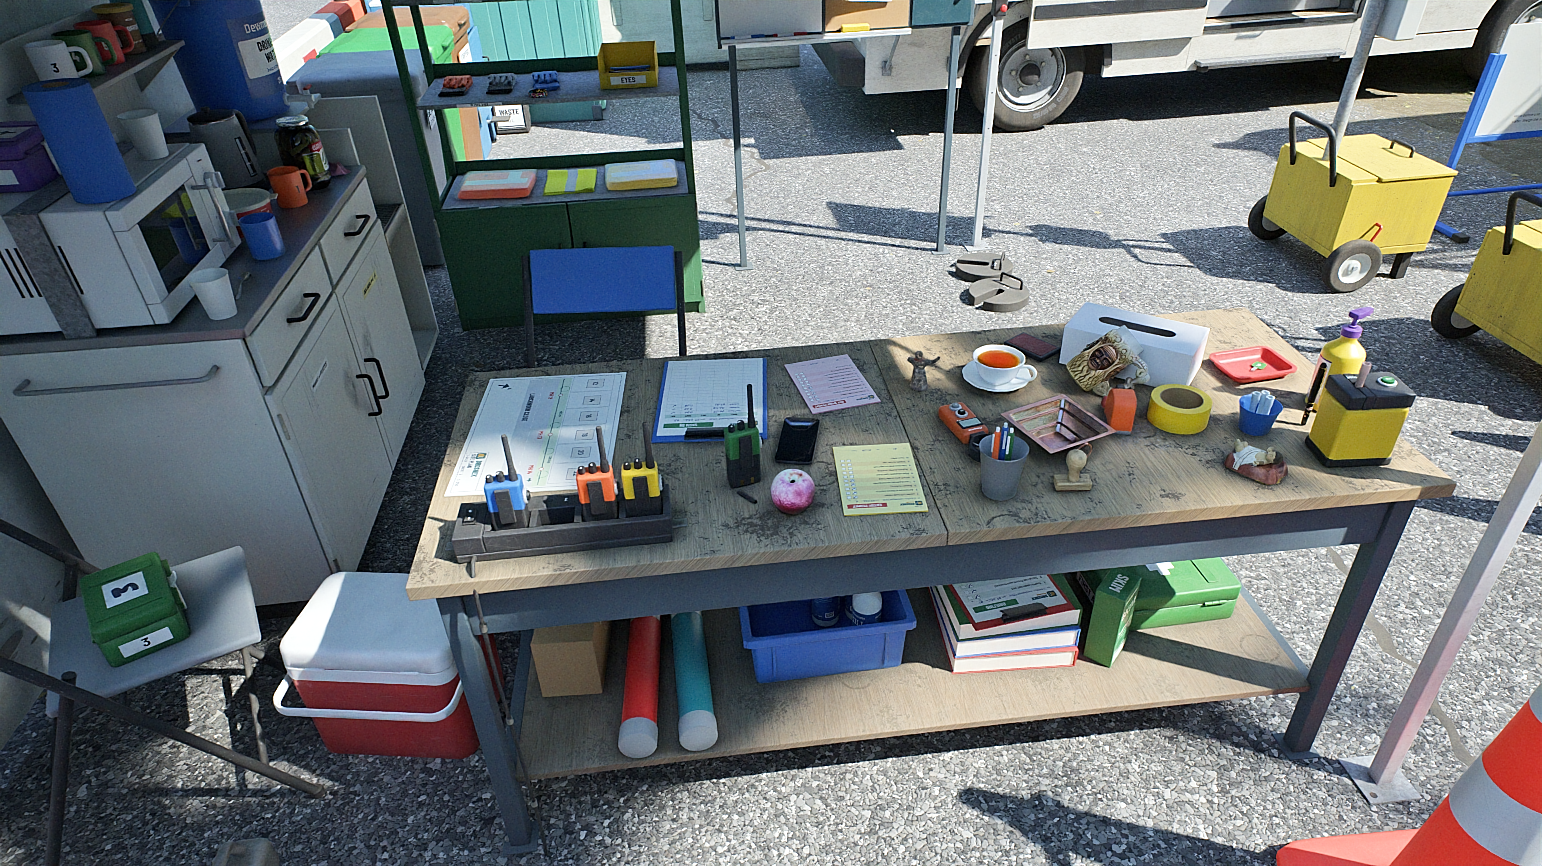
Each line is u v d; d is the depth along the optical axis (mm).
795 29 3838
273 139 2981
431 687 2057
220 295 2136
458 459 1858
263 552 2463
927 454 1822
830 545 1616
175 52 2803
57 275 2027
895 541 1628
